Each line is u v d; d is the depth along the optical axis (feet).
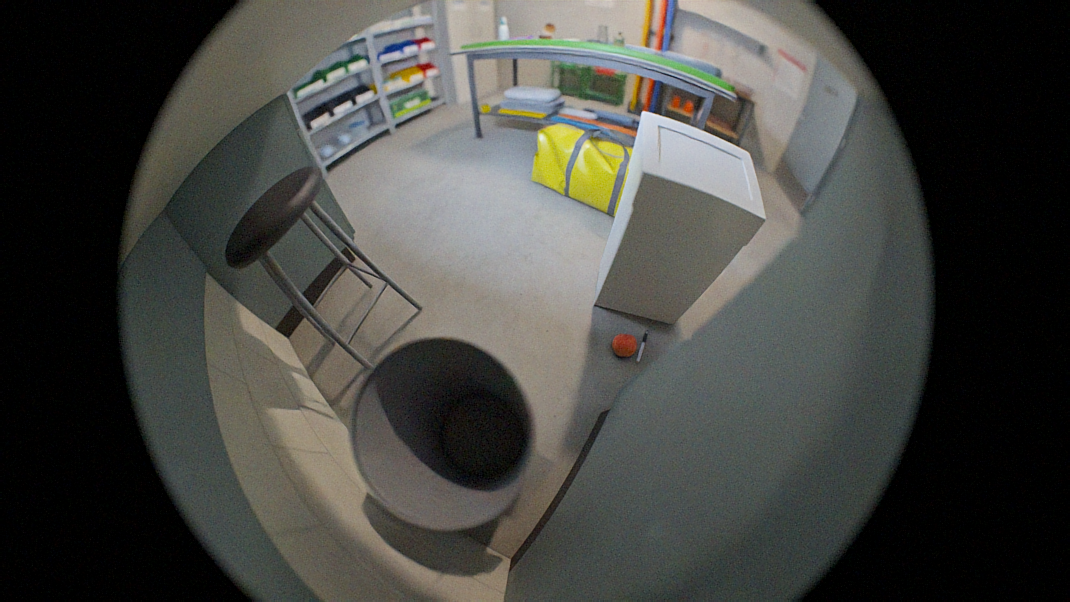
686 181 1.361
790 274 0.440
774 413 0.328
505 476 1.532
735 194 1.301
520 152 5.178
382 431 1.197
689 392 0.823
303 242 2.436
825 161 2.885
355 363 2.495
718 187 1.328
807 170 3.956
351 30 0.501
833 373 0.193
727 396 0.559
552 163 3.896
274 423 1.020
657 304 2.519
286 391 1.544
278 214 0.946
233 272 1.526
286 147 1.616
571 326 2.775
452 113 7.541
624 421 1.419
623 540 0.544
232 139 0.884
